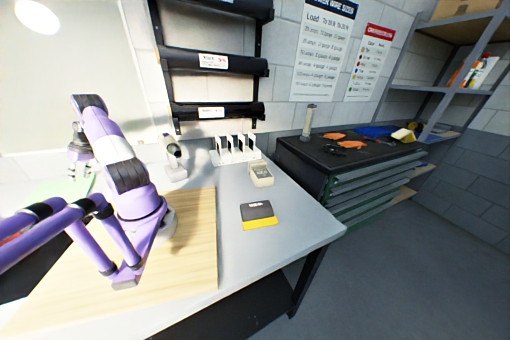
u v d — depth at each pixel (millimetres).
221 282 384
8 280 363
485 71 1250
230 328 792
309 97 1111
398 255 1421
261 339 914
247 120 994
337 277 1230
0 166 624
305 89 1065
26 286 355
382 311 1061
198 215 540
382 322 1011
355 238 1551
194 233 478
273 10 660
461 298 1155
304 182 947
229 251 453
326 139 1147
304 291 803
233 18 720
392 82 1444
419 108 1894
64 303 321
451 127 1737
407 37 1239
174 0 614
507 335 992
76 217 177
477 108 1547
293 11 813
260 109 865
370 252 1431
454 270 1332
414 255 1430
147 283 359
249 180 771
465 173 1680
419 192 2067
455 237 1633
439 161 1842
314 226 549
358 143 1075
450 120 1738
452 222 1812
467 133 1637
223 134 969
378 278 1241
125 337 296
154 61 673
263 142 1132
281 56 896
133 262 279
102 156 347
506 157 1440
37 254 415
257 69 765
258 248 466
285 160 1090
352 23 983
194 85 779
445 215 1860
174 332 769
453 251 1489
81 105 384
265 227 533
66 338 291
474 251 1502
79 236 226
